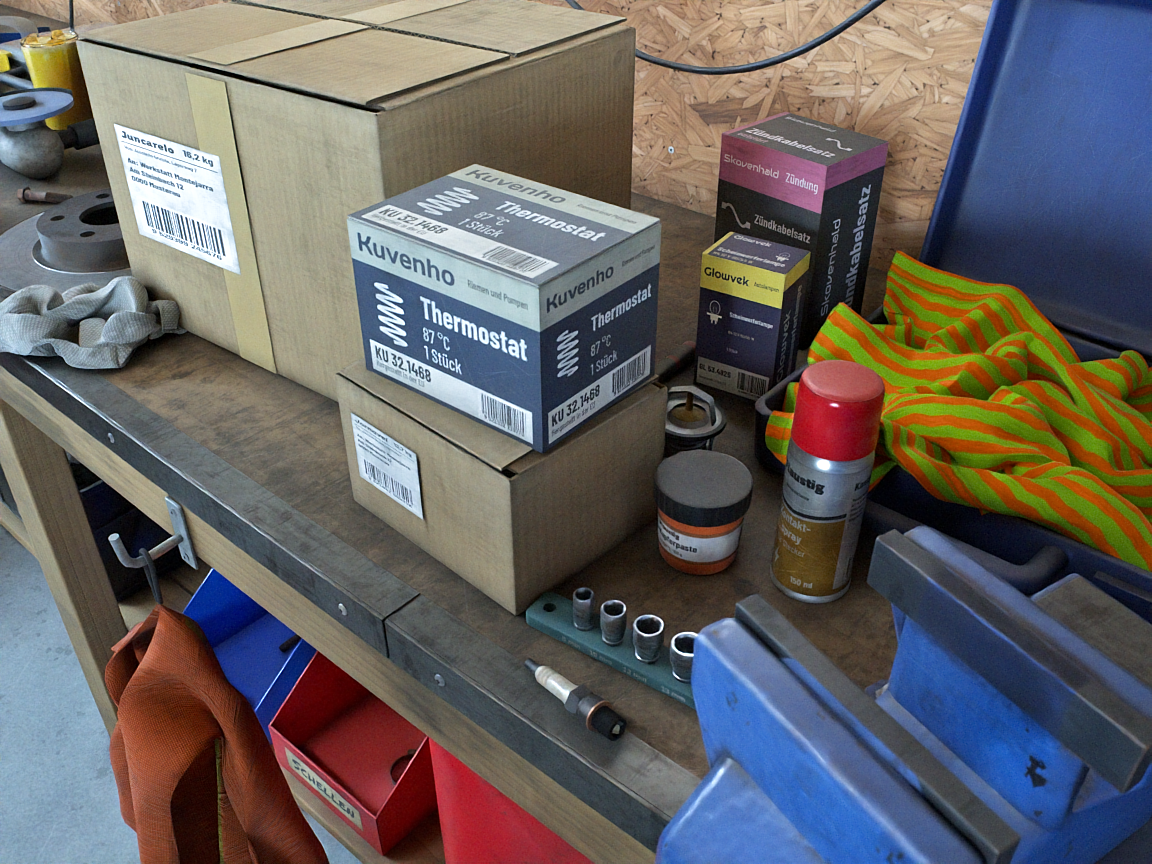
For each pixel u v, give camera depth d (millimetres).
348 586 666
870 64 966
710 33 1065
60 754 1619
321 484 757
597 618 631
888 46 946
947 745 414
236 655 1499
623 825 554
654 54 1122
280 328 843
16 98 1241
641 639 588
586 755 557
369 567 681
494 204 626
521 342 565
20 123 1190
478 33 812
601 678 603
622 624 602
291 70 725
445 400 634
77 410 863
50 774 1587
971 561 406
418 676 642
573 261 560
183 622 850
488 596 660
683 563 670
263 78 713
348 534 710
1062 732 357
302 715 1346
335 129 691
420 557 691
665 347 921
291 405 844
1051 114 844
